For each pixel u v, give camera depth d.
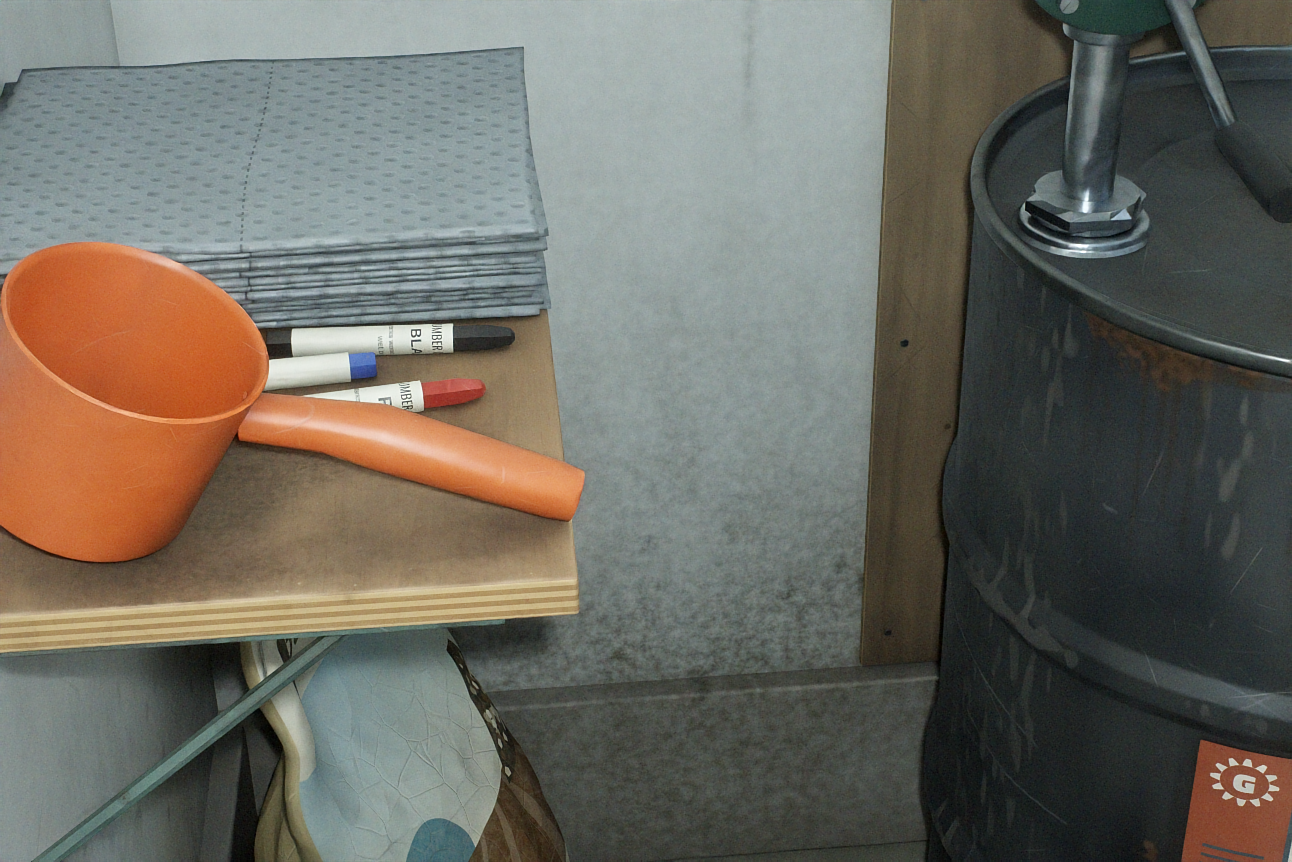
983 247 1.329
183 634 0.843
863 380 1.793
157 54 1.587
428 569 0.853
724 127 1.661
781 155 1.678
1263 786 1.295
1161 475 1.226
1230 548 1.222
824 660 1.947
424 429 0.850
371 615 0.847
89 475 0.806
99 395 0.900
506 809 1.684
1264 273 1.268
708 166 1.677
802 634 1.928
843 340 1.771
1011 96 1.659
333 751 1.566
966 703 1.472
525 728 1.923
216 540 0.872
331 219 1.016
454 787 1.642
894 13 1.614
